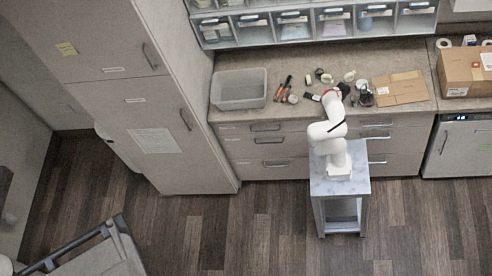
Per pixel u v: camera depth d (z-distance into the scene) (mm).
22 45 2728
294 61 2531
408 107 2252
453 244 2738
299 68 2500
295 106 2380
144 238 3153
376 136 2503
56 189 3499
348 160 2277
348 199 2760
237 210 3131
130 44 1794
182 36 2115
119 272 1886
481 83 2095
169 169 2809
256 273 2887
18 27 1727
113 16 1658
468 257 2680
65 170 3575
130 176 3431
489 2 1900
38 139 3474
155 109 2210
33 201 3367
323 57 2508
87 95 2133
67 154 3652
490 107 2166
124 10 1628
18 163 3226
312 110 2348
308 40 2296
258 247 2971
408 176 3020
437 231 2799
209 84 2531
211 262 2978
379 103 2287
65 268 1982
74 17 1669
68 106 3321
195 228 3121
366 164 2329
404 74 2345
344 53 2495
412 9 2024
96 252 1995
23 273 2007
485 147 2529
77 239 2042
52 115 3460
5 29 2600
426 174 2877
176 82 2019
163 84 2023
